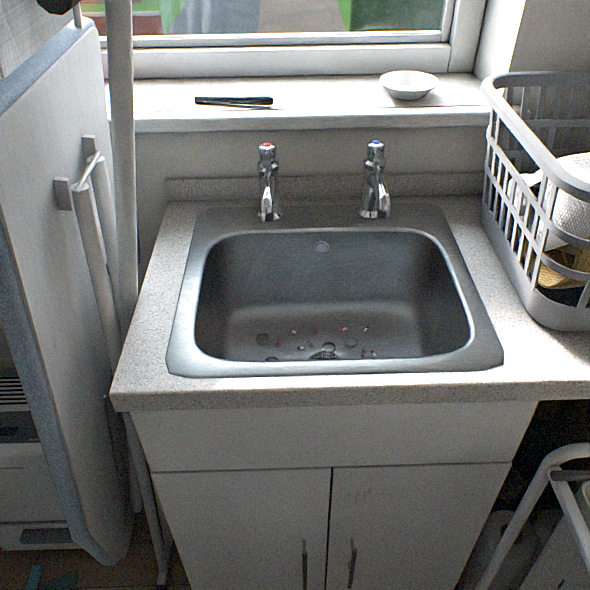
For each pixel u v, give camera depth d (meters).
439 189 0.994
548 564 0.789
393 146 0.948
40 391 0.624
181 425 0.722
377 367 0.676
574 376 0.665
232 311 0.992
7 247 0.500
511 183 0.784
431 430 0.746
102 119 0.759
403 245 0.933
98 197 0.701
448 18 0.982
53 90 0.571
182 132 0.921
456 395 0.670
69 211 0.652
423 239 0.910
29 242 0.540
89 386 0.801
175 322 0.743
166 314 0.760
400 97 0.915
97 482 0.896
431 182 0.984
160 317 0.755
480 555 1.131
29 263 0.544
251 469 0.806
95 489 0.886
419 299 0.972
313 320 1.001
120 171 0.636
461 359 0.685
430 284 0.922
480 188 0.995
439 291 0.875
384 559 1.020
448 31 0.996
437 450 0.779
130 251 0.715
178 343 0.712
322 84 0.986
